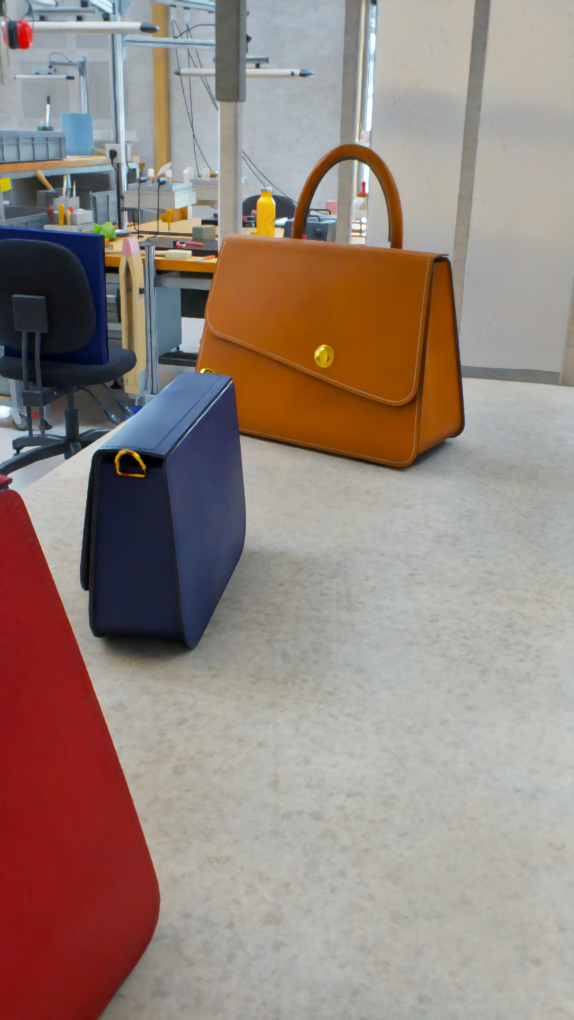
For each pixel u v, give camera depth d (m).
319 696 0.600
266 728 0.567
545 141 1.493
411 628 0.685
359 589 0.740
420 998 0.393
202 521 0.653
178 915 0.432
